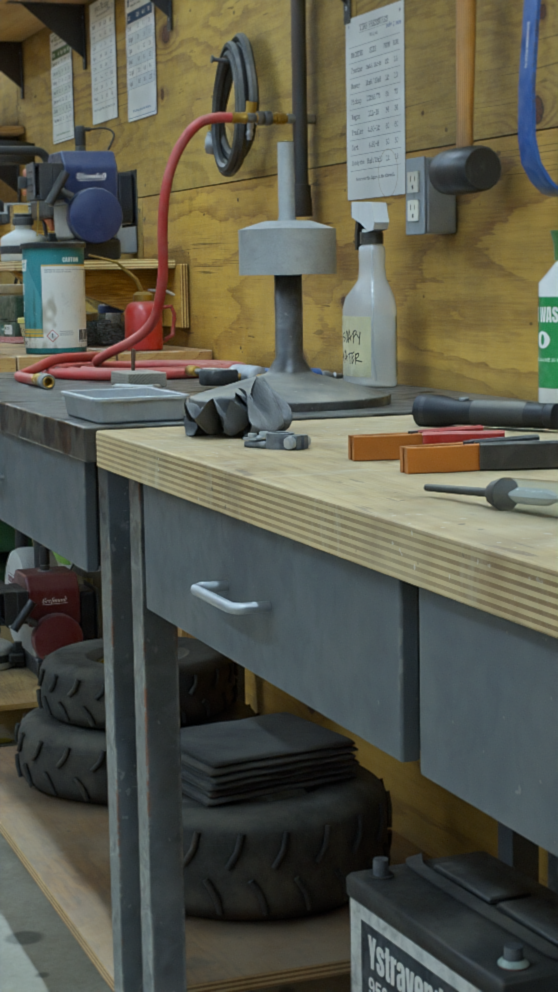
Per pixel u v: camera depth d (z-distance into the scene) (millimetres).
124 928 2054
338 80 2790
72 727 2857
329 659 1352
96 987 2591
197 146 3476
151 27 3705
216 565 1600
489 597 1048
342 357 2844
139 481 1752
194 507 1652
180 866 1930
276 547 1448
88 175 3520
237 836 2257
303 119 2874
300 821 2276
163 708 1902
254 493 1431
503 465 1449
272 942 2226
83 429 1952
